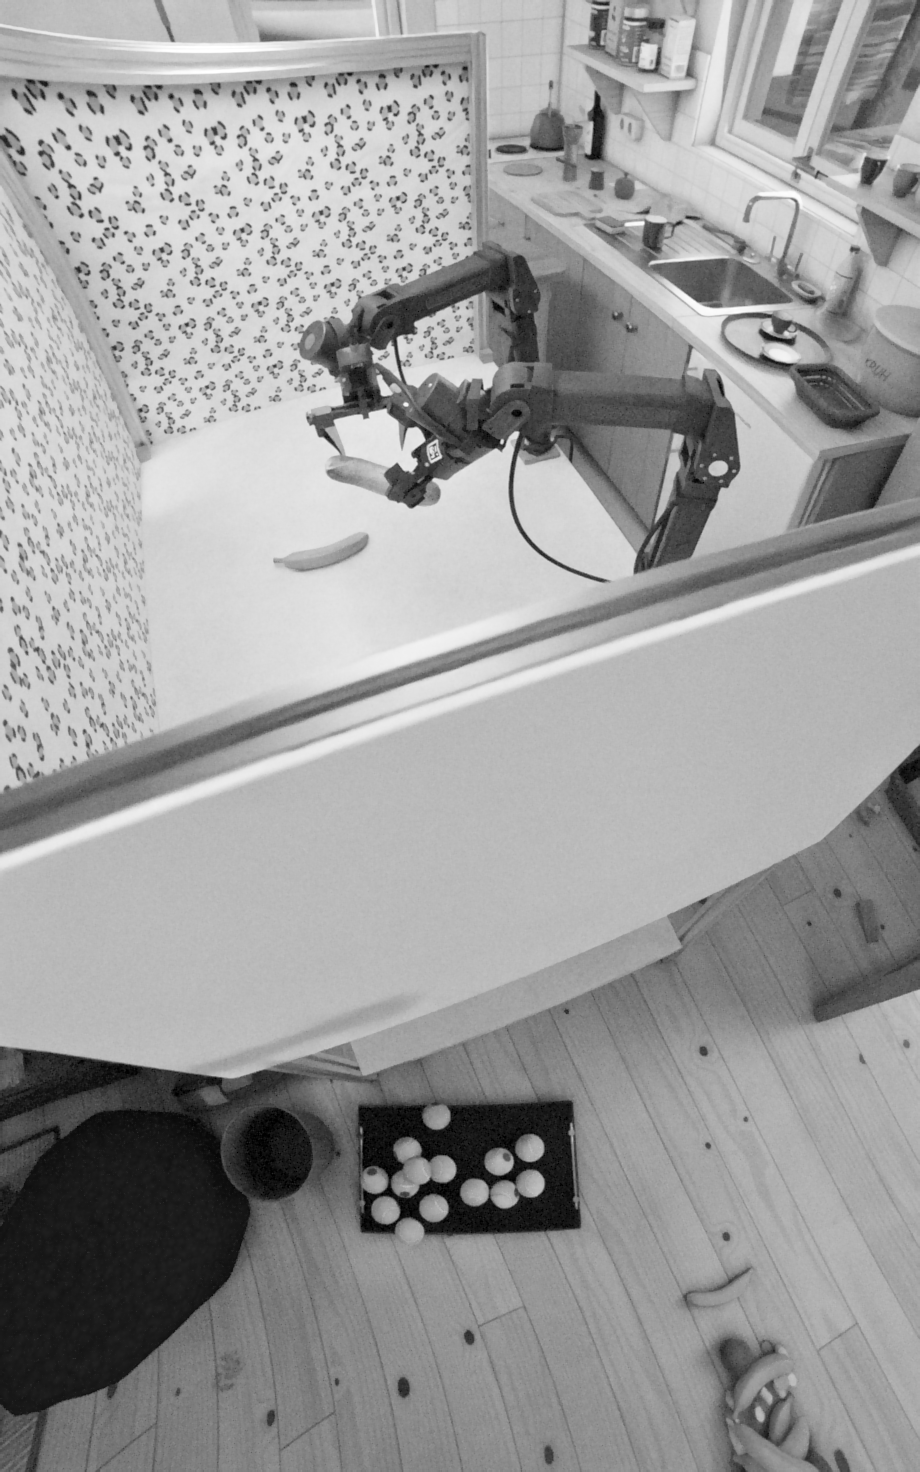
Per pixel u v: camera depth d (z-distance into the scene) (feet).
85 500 3.009
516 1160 4.774
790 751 1.591
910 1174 4.699
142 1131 3.971
